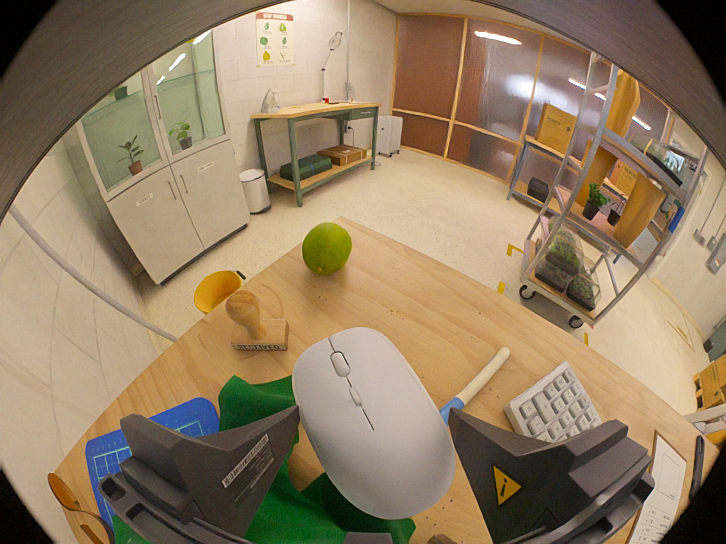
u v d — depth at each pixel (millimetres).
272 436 76
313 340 213
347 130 2664
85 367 261
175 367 176
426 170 2818
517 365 190
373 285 263
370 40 1994
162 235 1122
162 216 1070
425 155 3341
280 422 84
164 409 143
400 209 2027
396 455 73
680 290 1010
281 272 273
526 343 207
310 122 2190
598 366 170
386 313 237
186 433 131
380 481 68
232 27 908
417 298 252
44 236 238
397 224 1853
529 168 3879
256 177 1699
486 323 228
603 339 1031
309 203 2063
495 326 225
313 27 1396
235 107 1444
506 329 221
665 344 802
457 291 260
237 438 61
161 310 1166
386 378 103
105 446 88
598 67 961
